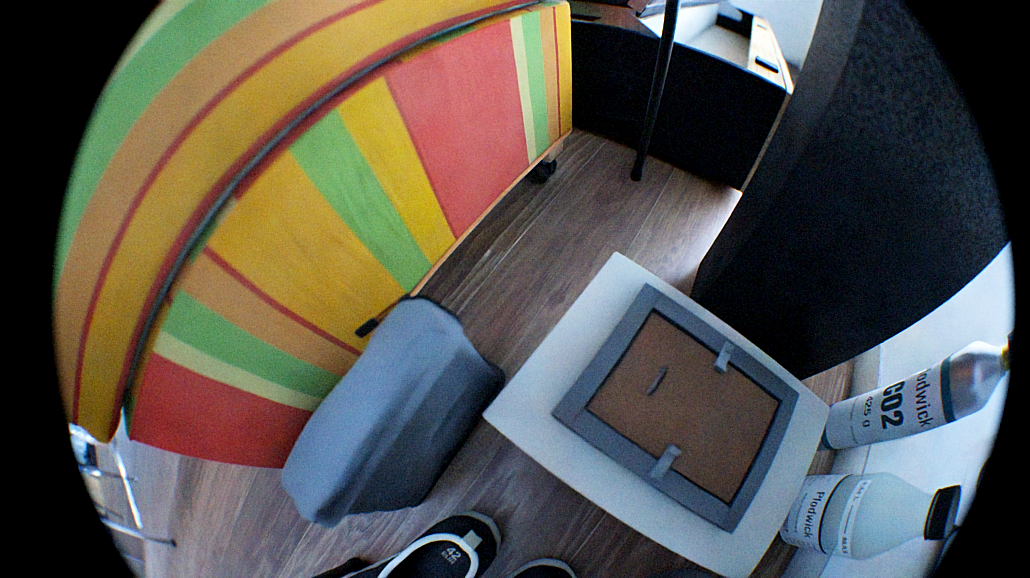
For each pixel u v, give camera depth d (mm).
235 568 200
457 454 318
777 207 167
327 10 73
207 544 207
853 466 196
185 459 292
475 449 319
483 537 229
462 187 277
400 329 183
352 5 83
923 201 61
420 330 183
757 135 326
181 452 94
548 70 276
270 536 252
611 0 272
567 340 258
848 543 84
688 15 626
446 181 255
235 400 144
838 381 292
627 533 262
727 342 225
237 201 107
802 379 297
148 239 52
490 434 326
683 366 227
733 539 165
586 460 214
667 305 247
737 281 254
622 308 266
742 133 343
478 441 323
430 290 414
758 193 206
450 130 223
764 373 210
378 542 267
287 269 160
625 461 197
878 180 87
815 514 141
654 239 421
